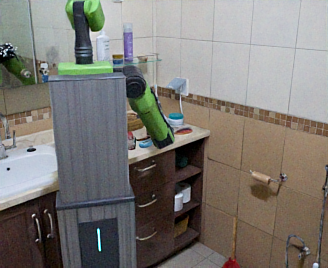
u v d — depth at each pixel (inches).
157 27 93.95
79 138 45.35
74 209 47.64
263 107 76.36
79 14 47.27
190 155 93.15
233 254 86.54
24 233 60.98
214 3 79.54
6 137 64.43
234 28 77.18
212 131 88.22
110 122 45.66
